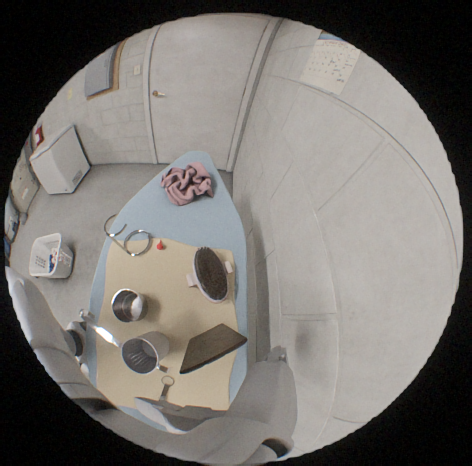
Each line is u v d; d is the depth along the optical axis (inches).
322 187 10.44
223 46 20.49
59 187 40.10
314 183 11.46
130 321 8.65
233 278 12.75
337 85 6.33
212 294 10.91
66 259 31.83
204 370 8.75
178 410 2.33
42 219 36.15
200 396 7.51
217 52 22.84
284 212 16.68
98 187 52.02
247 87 35.43
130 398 5.69
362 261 6.59
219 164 67.93
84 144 44.18
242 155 49.49
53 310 24.70
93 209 46.85
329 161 9.48
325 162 9.95
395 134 3.54
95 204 48.04
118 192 53.10
